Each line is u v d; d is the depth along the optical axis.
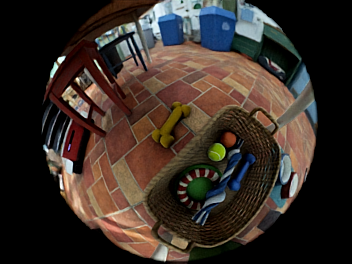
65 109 0.107
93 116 0.503
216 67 0.618
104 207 0.156
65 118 0.175
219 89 0.460
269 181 0.099
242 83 0.486
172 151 0.314
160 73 0.625
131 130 0.381
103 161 0.302
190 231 0.084
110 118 0.445
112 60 0.698
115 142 0.355
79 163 0.268
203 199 0.189
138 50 0.491
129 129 0.384
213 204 0.126
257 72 0.615
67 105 0.117
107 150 0.334
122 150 0.331
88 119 0.269
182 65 0.667
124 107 0.369
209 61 0.698
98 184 0.229
